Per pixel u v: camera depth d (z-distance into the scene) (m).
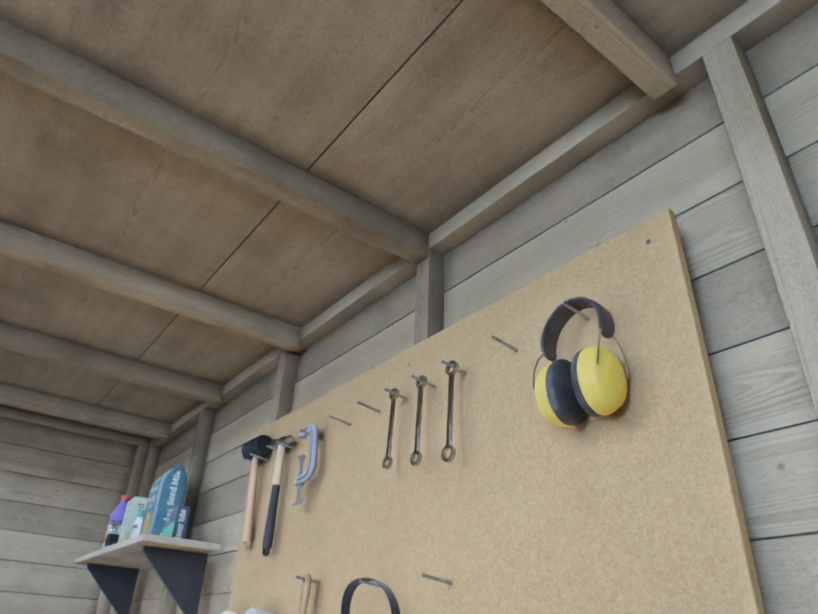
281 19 0.952
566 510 0.830
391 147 1.189
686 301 0.787
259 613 1.344
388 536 1.137
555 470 0.869
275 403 1.846
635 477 0.762
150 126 1.069
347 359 1.659
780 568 0.653
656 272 0.841
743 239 0.821
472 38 0.969
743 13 0.887
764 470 0.701
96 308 1.822
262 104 1.105
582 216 1.095
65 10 0.948
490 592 0.891
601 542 0.770
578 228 1.093
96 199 1.364
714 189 0.885
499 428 0.992
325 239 1.467
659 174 0.980
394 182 1.278
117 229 1.463
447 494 1.041
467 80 1.042
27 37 0.976
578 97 1.063
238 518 1.905
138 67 1.041
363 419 1.354
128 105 1.049
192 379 2.258
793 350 0.719
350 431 1.383
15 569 2.498
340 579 1.217
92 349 2.074
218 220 1.417
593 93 1.054
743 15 0.886
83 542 2.691
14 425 2.697
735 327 0.789
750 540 0.692
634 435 0.783
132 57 1.023
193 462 2.323
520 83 1.042
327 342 1.801
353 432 1.371
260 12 0.942
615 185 1.053
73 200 1.370
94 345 2.056
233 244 1.500
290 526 1.466
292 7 0.933
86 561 2.281
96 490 2.805
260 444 1.676
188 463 2.522
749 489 0.707
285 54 1.009
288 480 1.557
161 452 2.937
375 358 1.536
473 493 0.990
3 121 1.162
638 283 0.860
